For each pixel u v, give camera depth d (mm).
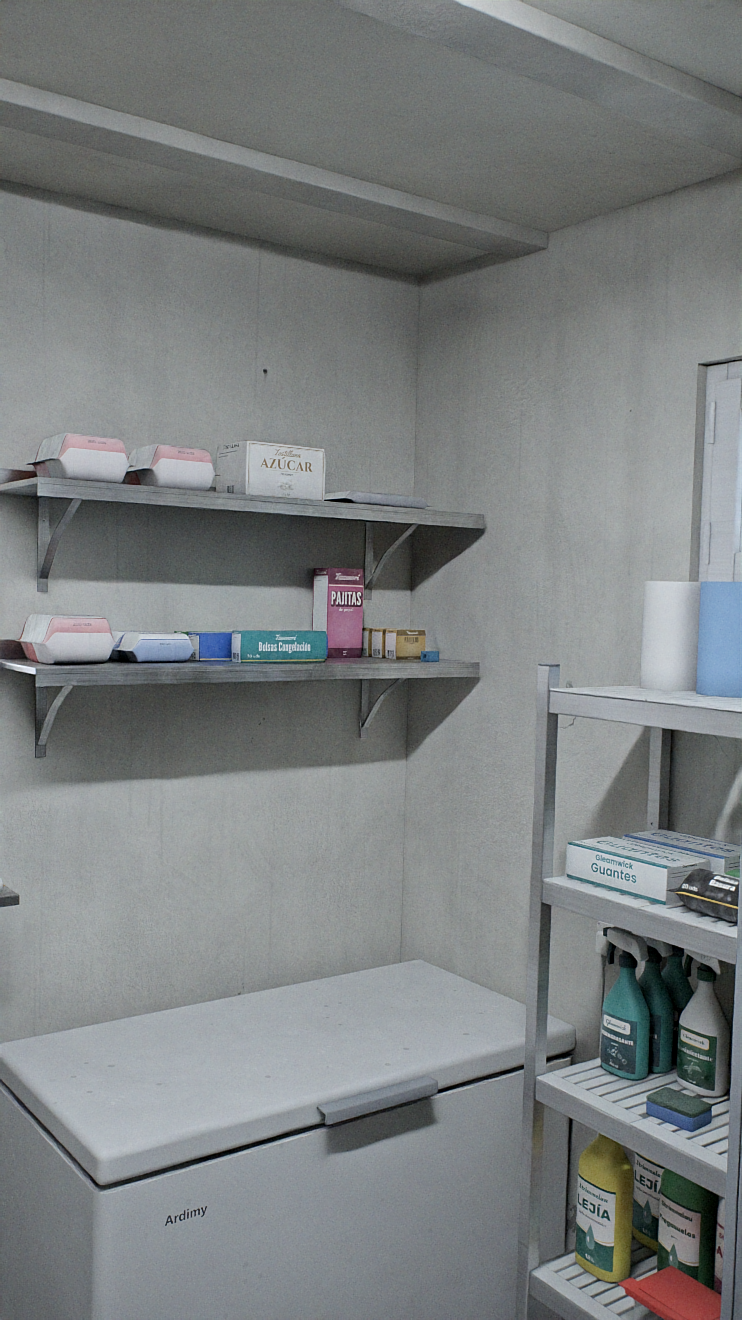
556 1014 2605
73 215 2445
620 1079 2161
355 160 2203
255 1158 2073
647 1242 2259
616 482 2447
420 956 3004
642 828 2398
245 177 2210
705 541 2255
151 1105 2081
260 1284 2094
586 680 2522
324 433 2839
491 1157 2409
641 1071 2144
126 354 2531
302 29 1699
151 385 2569
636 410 2401
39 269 2410
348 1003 2631
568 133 2049
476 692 2816
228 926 2763
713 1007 2088
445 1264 2352
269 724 2796
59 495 2151
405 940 3055
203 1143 2004
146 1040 2383
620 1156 2148
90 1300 1931
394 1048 2375
